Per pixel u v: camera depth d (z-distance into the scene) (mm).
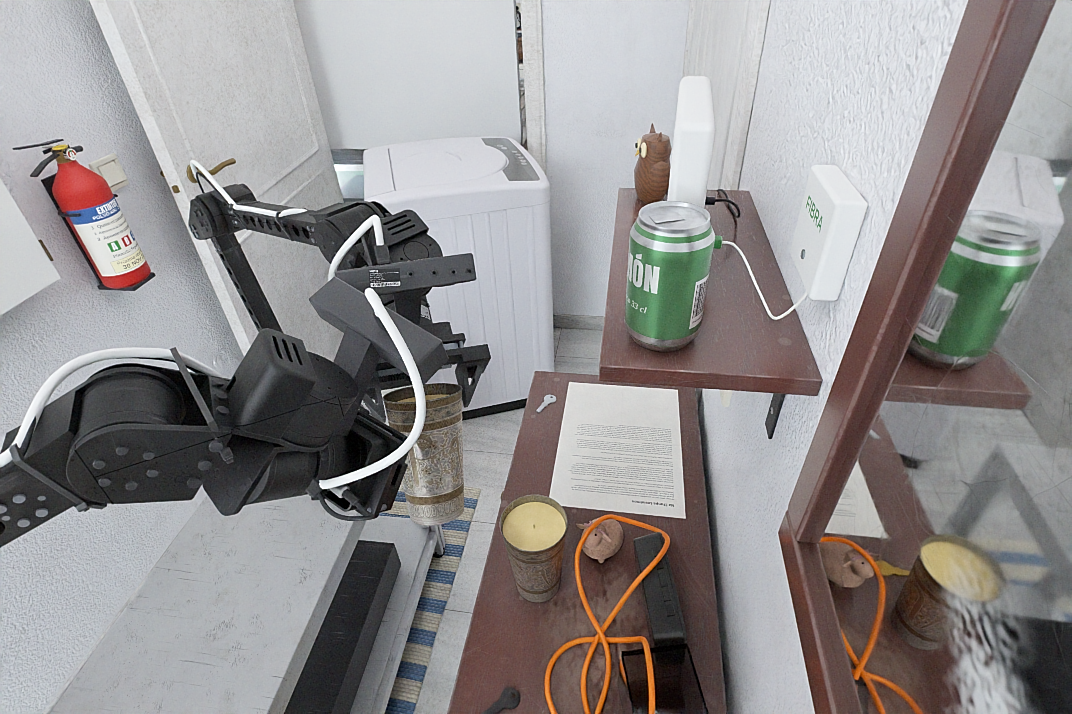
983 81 225
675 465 918
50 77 1240
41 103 1225
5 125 1155
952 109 243
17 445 301
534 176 1727
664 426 991
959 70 239
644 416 1013
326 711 1125
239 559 994
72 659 1378
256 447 376
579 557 734
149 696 811
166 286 1613
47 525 1301
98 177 1259
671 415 1012
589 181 2215
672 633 630
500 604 739
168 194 1597
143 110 1370
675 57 1904
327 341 2348
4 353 1185
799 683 447
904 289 285
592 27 1889
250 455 378
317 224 621
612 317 525
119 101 1418
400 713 1342
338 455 435
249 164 1780
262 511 1078
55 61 1248
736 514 720
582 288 2517
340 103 2400
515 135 2375
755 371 453
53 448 312
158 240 1573
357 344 426
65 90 1277
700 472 904
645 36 1880
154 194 1549
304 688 1163
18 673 1246
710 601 729
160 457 330
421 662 1437
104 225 1278
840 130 437
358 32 2217
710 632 697
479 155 1857
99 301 1403
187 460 340
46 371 1279
